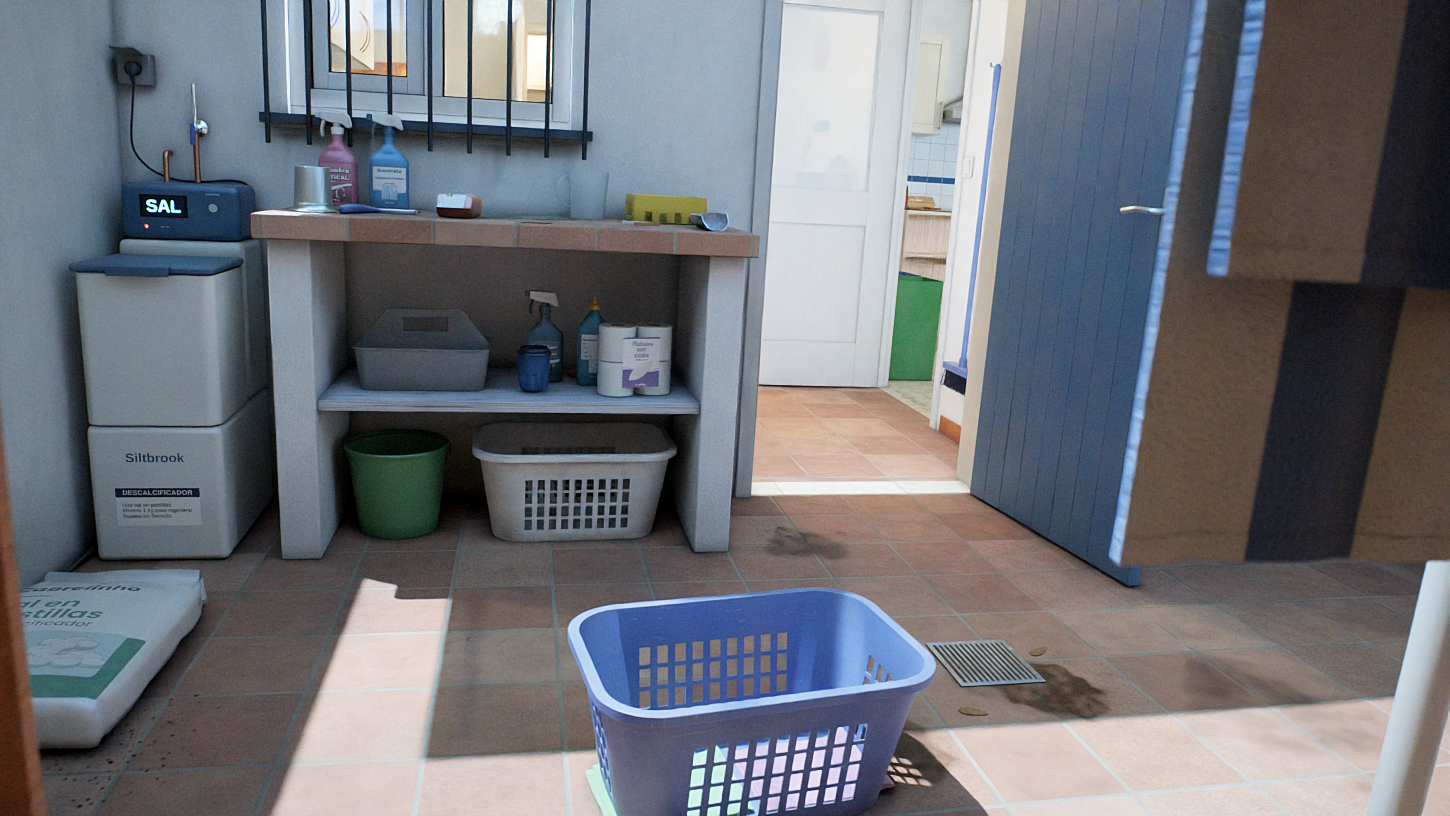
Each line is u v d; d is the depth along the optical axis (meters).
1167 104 2.500
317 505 2.526
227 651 2.053
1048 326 2.995
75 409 2.436
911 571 2.713
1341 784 1.790
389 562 2.569
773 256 4.966
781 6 2.937
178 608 2.011
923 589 2.594
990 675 2.136
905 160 4.993
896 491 3.433
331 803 1.585
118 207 2.681
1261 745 1.912
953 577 2.686
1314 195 0.429
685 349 2.932
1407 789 0.985
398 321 2.694
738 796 1.642
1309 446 0.490
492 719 1.861
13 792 0.410
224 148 2.743
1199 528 0.496
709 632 1.813
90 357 2.341
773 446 3.934
